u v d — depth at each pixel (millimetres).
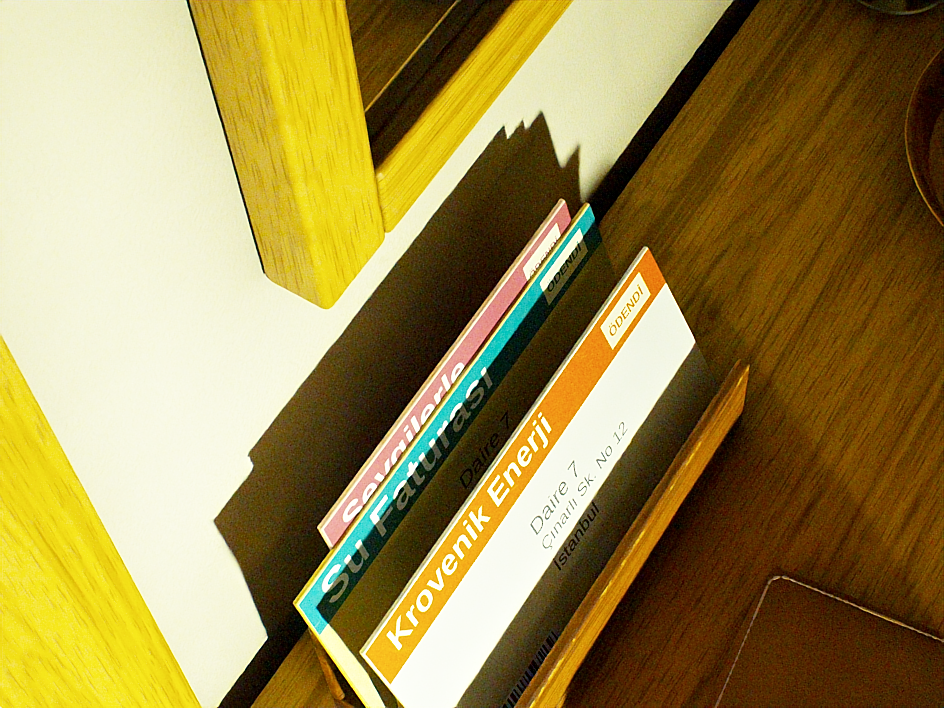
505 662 677
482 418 679
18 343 472
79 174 461
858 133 850
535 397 706
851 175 837
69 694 550
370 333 681
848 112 857
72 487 493
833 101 861
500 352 677
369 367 695
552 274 691
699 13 860
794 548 740
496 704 677
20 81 422
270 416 634
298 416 656
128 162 479
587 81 765
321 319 635
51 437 471
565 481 686
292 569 721
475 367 666
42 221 456
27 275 461
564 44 722
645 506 698
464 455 676
